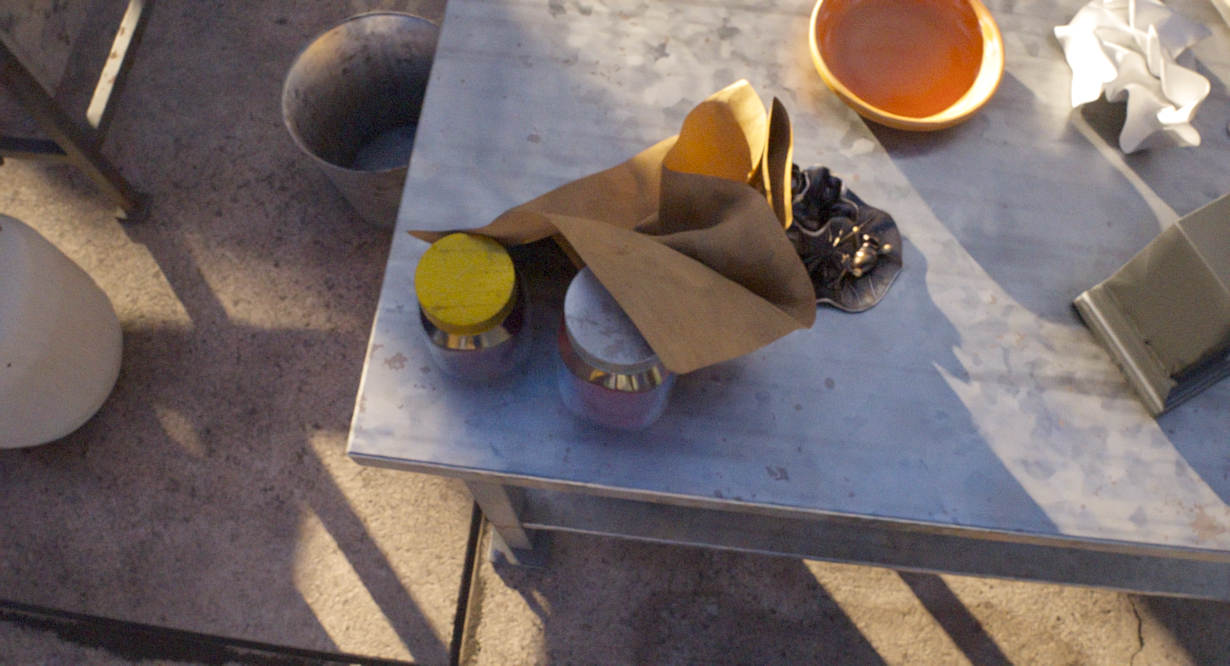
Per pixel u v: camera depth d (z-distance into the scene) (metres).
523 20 0.758
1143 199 0.719
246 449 1.418
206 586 1.347
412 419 0.643
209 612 1.334
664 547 1.388
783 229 0.583
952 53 0.749
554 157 0.715
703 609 1.357
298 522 1.383
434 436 0.639
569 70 0.743
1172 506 0.636
